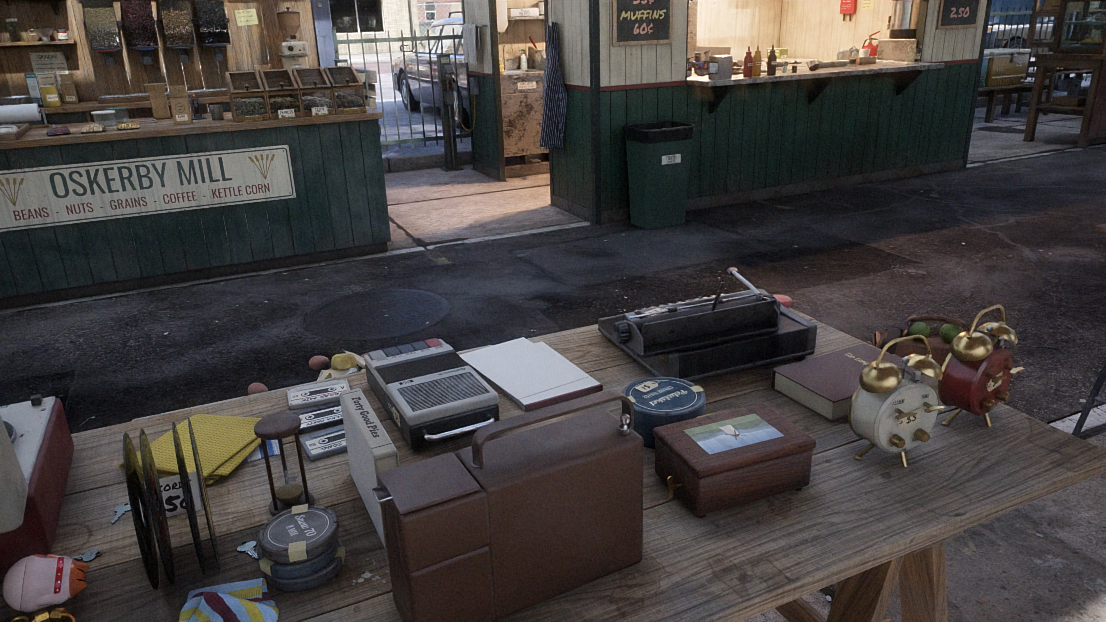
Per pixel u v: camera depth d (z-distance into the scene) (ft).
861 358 4.233
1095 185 19.556
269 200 14.447
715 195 18.624
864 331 11.229
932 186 20.048
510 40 23.564
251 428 3.845
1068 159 22.857
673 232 16.640
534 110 22.439
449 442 3.756
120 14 18.253
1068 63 24.305
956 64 20.734
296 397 4.196
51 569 2.726
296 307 12.952
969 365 3.592
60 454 3.446
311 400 4.159
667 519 3.130
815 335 4.462
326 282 14.161
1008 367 3.644
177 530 3.165
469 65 23.139
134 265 13.844
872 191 19.728
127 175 13.329
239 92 13.707
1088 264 13.748
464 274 14.348
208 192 13.956
